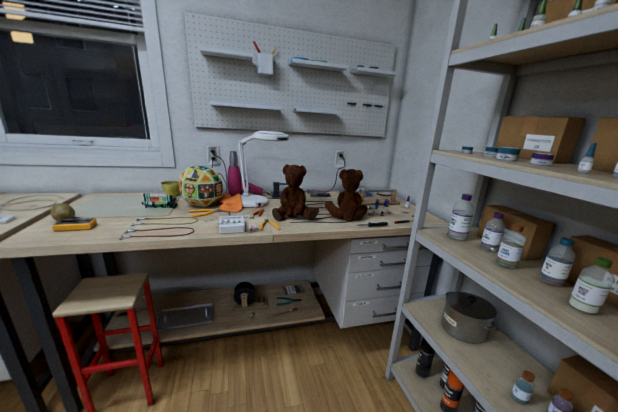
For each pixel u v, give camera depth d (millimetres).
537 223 925
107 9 1337
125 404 1276
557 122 849
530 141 927
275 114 1618
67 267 1459
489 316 1063
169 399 1312
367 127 1797
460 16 925
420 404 1238
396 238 1358
